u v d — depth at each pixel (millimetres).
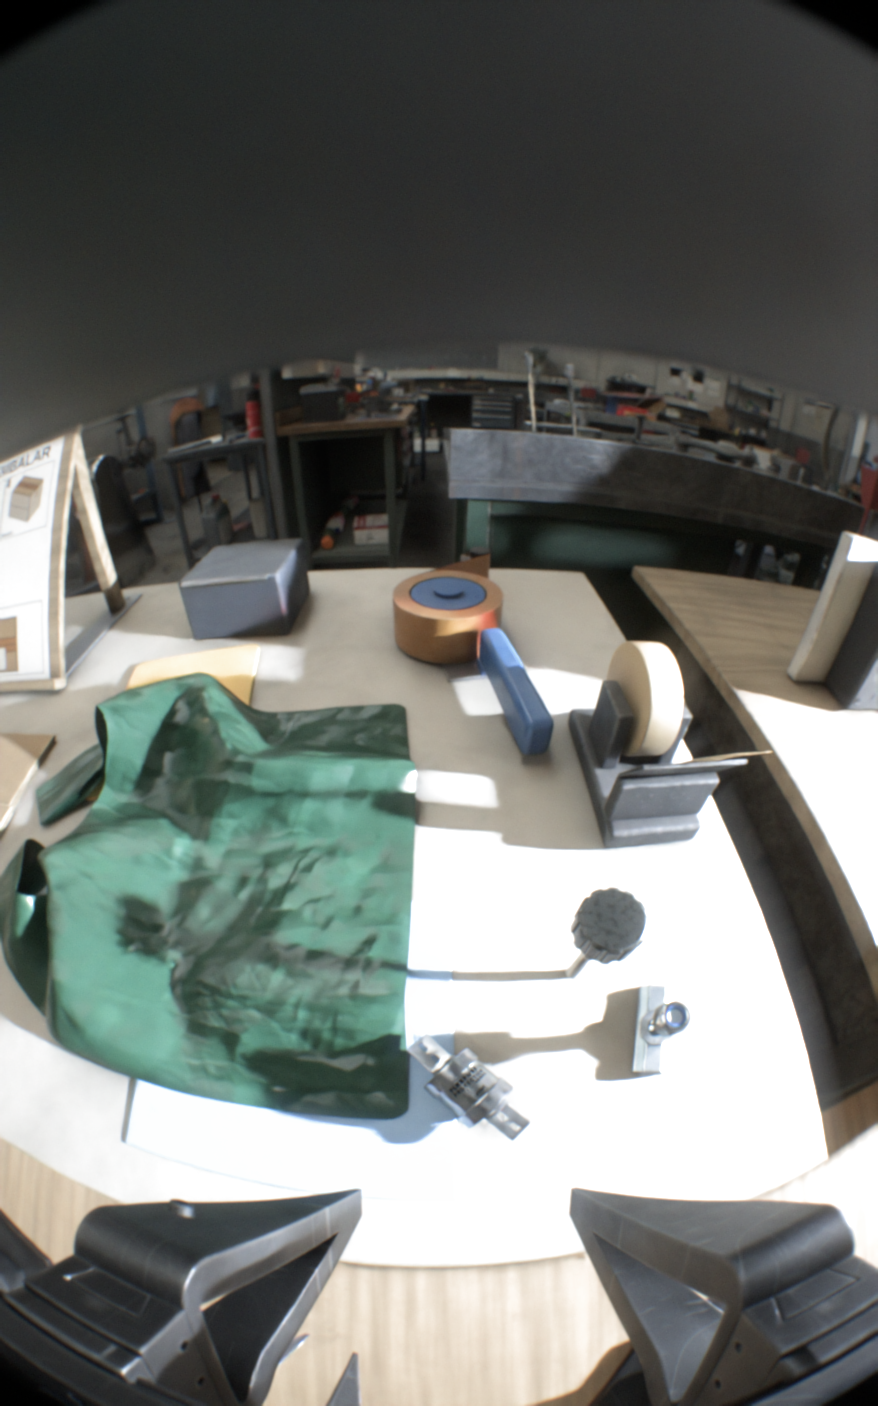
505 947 235
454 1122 160
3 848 253
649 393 5480
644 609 891
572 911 251
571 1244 105
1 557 383
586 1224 57
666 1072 171
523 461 628
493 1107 147
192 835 282
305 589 538
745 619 499
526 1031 197
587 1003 207
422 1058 173
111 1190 100
